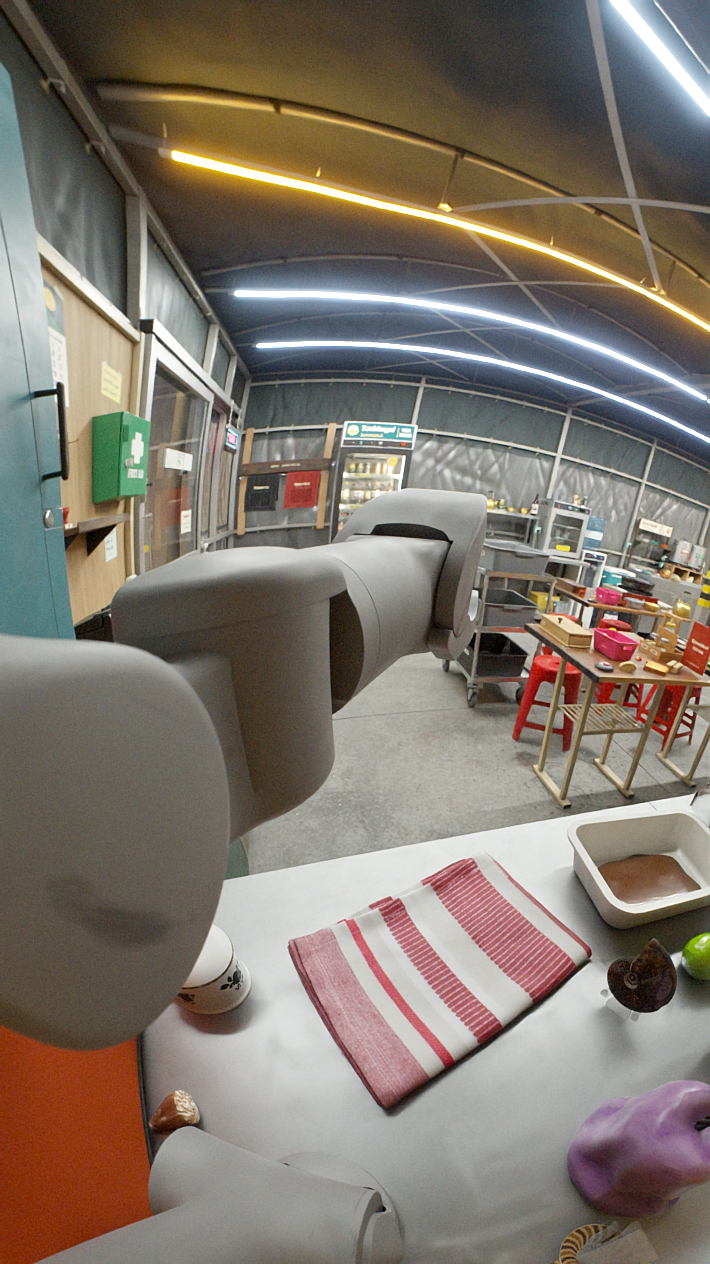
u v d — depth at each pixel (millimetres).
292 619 83
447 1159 244
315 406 2216
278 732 94
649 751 2763
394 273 902
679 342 1544
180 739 53
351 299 1049
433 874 420
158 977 51
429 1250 188
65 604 280
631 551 4793
